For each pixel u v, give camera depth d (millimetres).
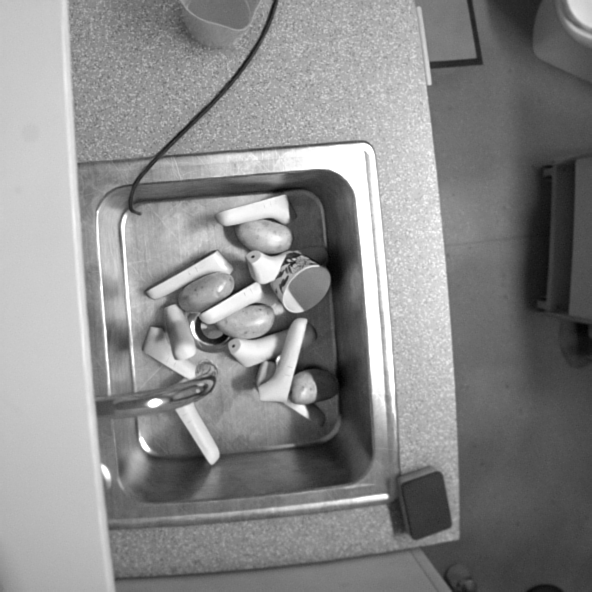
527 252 1879
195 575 927
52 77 479
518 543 1789
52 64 479
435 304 966
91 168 980
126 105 994
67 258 466
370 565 901
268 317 1092
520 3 1954
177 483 1000
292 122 992
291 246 1143
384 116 994
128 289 1135
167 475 1033
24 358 459
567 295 1750
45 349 459
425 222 978
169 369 1122
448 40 1932
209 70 1000
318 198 1148
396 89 998
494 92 1925
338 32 1006
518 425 1827
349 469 980
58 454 452
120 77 998
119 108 993
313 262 1058
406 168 986
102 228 1010
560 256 1761
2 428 454
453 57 1927
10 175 471
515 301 1864
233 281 1091
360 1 1011
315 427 1112
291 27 1007
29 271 465
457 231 1884
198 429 1066
